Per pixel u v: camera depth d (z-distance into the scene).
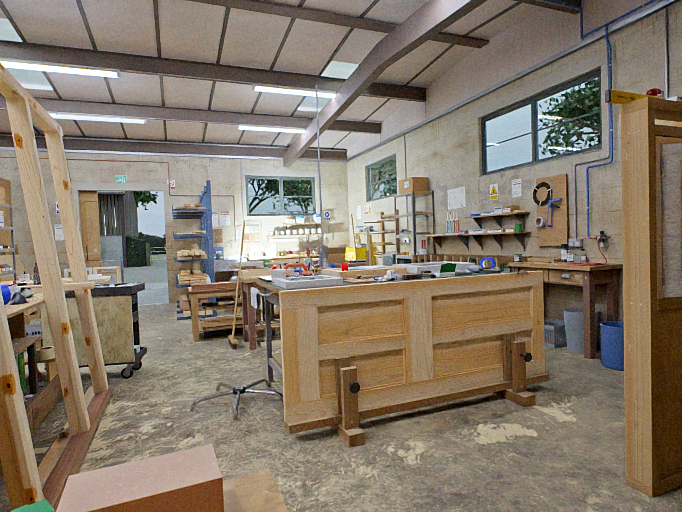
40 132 7.767
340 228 10.085
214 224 9.020
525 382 2.953
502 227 5.423
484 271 3.565
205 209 6.822
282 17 4.762
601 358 3.700
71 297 3.650
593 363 3.751
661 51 3.581
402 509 1.826
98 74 5.199
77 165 8.078
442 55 5.865
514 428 2.545
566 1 4.179
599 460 2.158
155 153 8.531
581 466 2.109
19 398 1.657
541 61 4.677
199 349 4.768
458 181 6.214
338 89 6.207
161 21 4.690
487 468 2.124
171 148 8.682
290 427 2.428
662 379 1.885
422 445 2.383
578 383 3.269
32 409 2.633
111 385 3.619
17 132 2.403
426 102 6.891
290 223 9.439
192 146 8.830
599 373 3.481
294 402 2.476
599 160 4.150
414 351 2.770
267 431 2.631
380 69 5.101
